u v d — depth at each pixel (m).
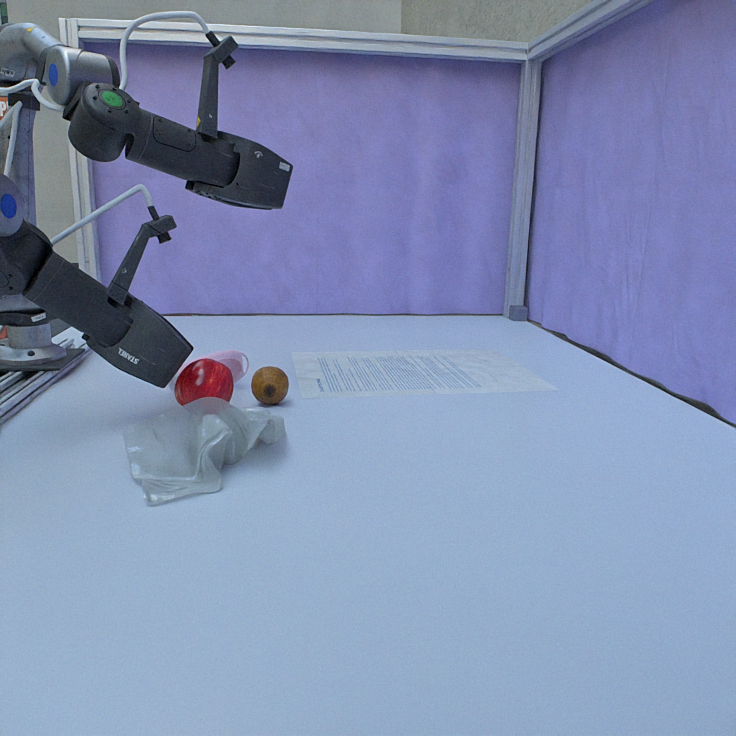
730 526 0.587
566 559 0.528
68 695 0.368
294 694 0.375
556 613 0.457
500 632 0.435
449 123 1.549
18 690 0.370
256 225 1.561
